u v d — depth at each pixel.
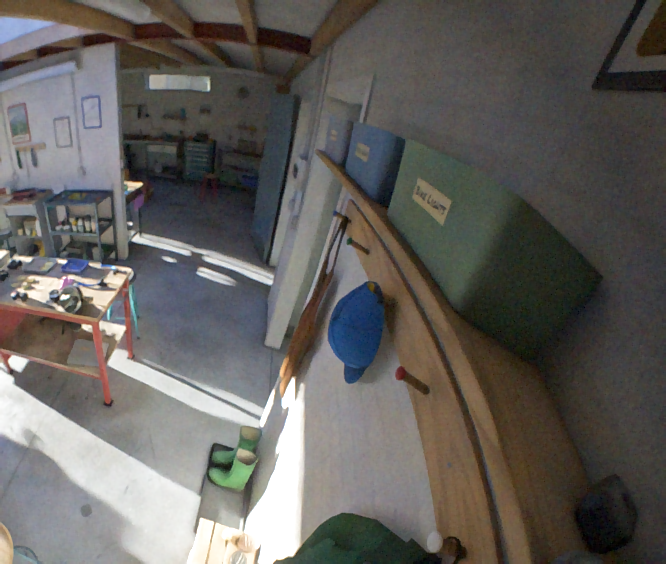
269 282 3.536
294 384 1.423
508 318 0.153
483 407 0.131
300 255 2.073
